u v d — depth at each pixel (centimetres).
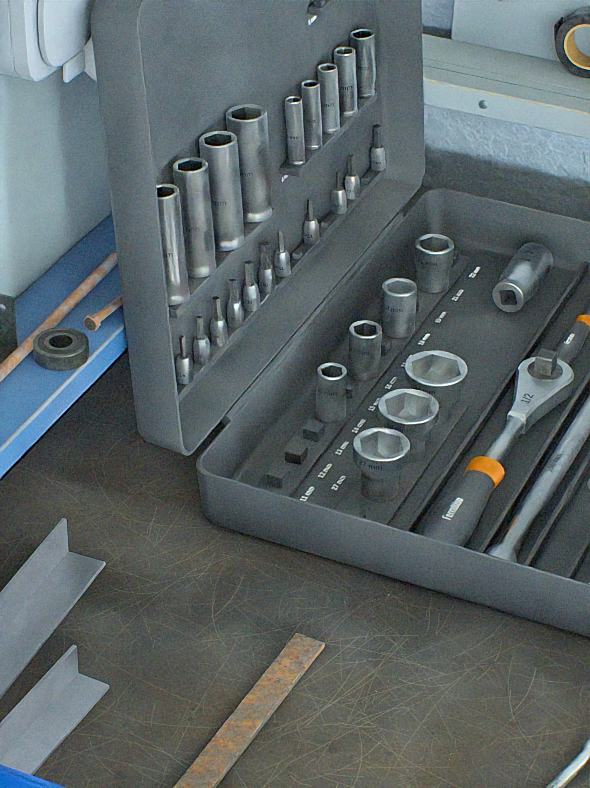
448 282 159.2
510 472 140.2
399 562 129.4
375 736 119.4
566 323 156.1
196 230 131.0
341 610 128.7
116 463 141.3
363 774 116.8
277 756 117.9
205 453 134.4
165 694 122.1
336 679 123.4
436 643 126.2
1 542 133.9
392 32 158.8
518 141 172.7
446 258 156.9
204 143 132.4
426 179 178.7
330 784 116.1
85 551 133.2
